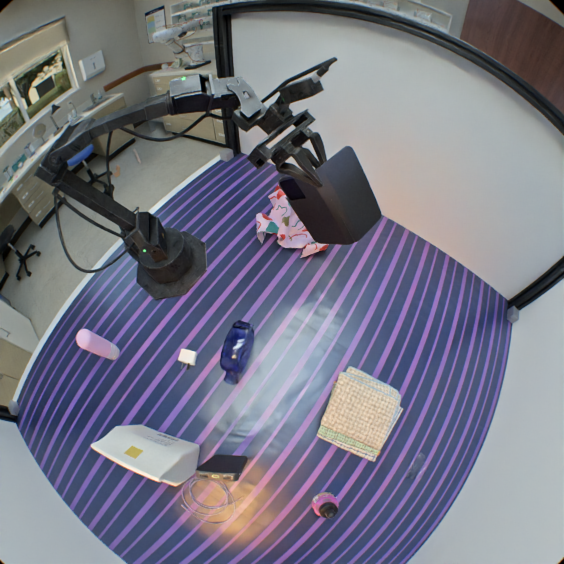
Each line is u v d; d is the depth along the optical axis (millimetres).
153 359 513
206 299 587
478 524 193
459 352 532
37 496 192
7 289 1448
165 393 479
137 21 1267
